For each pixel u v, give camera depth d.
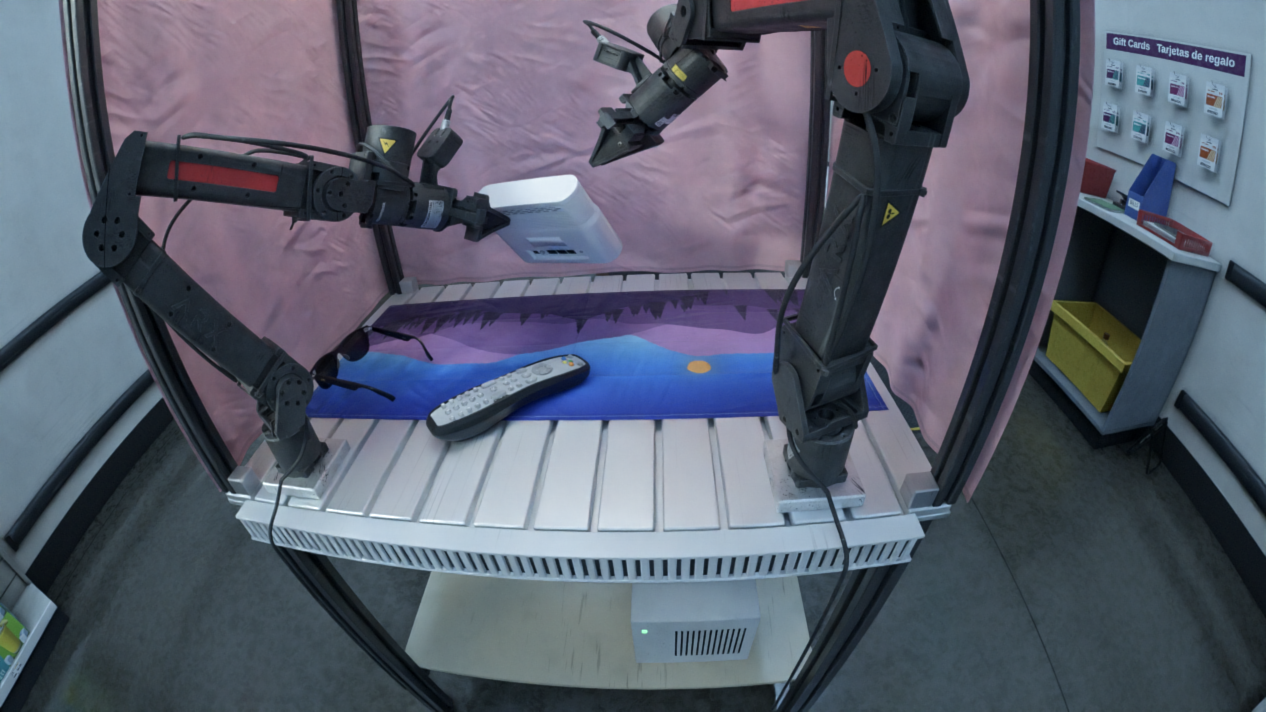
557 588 1.014
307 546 0.459
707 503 0.466
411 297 0.940
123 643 0.841
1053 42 0.195
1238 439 0.845
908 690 0.908
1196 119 0.860
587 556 0.424
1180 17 0.726
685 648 0.815
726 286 0.897
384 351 0.748
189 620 1.012
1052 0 0.179
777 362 0.411
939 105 0.243
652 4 0.676
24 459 0.877
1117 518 1.159
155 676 0.796
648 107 0.504
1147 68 1.014
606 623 0.937
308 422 0.487
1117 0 1.042
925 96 0.234
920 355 0.535
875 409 0.567
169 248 0.396
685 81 0.473
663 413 0.586
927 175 0.477
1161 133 1.095
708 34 0.390
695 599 0.788
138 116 0.301
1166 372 1.219
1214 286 0.973
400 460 0.531
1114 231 1.564
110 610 0.924
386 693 0.961
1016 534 1.230
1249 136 0.614
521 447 0.547
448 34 0.697
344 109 0.737
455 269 0.961
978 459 0.415
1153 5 0.841
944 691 0.880
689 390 0.622
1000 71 0.301
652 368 0.668
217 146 0.450
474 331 0.785
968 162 0.394
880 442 0.518
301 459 0.466
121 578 1.059
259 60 0.487
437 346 0.751
